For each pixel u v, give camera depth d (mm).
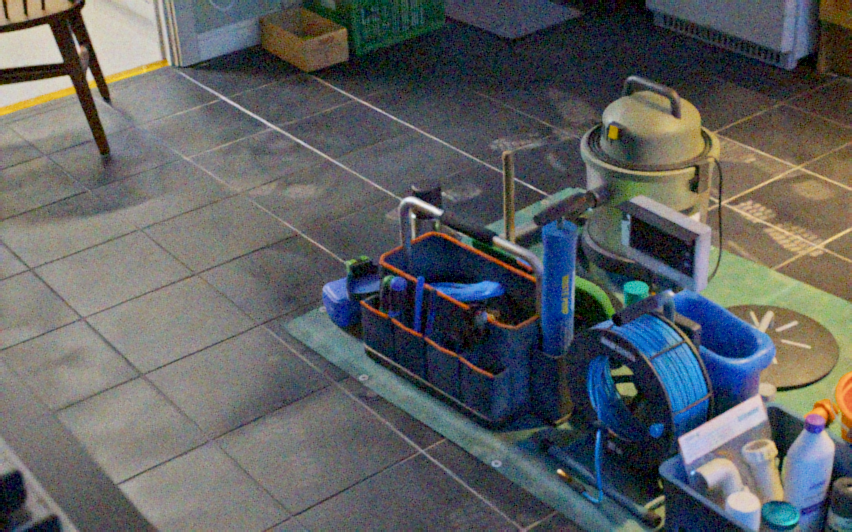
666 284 3125
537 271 2589
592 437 2548
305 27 4626
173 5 4361
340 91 4229
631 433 2547
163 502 2540
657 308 2487
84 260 3367
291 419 2746
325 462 2619
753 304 3002
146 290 3224
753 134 3802
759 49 4241
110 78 4411
